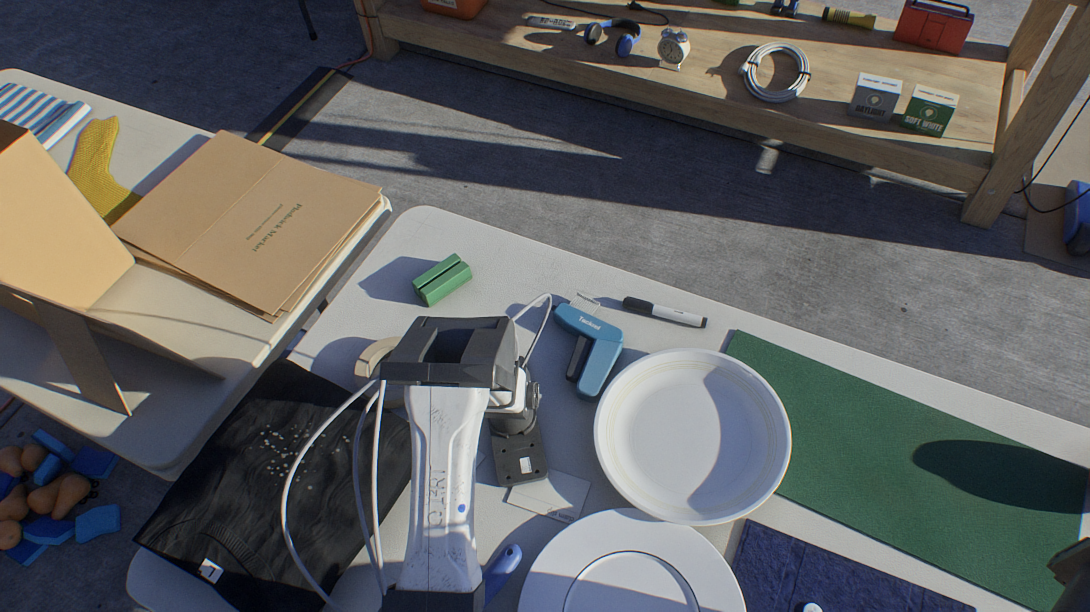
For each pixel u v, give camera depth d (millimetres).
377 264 1211
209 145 1374
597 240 2193
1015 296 2017
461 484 580
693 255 2145
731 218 2225
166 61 2827
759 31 2423
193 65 2802
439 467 578
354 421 967
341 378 1084
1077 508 922
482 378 578
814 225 2197
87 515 1711
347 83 2690
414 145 2473
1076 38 1638
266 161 1344
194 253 1220
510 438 1004
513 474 972
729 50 2366
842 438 994
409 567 574
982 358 1904
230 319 1156
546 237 2207
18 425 1892
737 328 1110
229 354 1117
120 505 1752
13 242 1023
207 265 1204
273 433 957
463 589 571
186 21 2989
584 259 1201
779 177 2320
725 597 865
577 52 2388
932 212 2211
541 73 2474
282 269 1196
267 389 1006
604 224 2230
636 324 1122
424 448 582
